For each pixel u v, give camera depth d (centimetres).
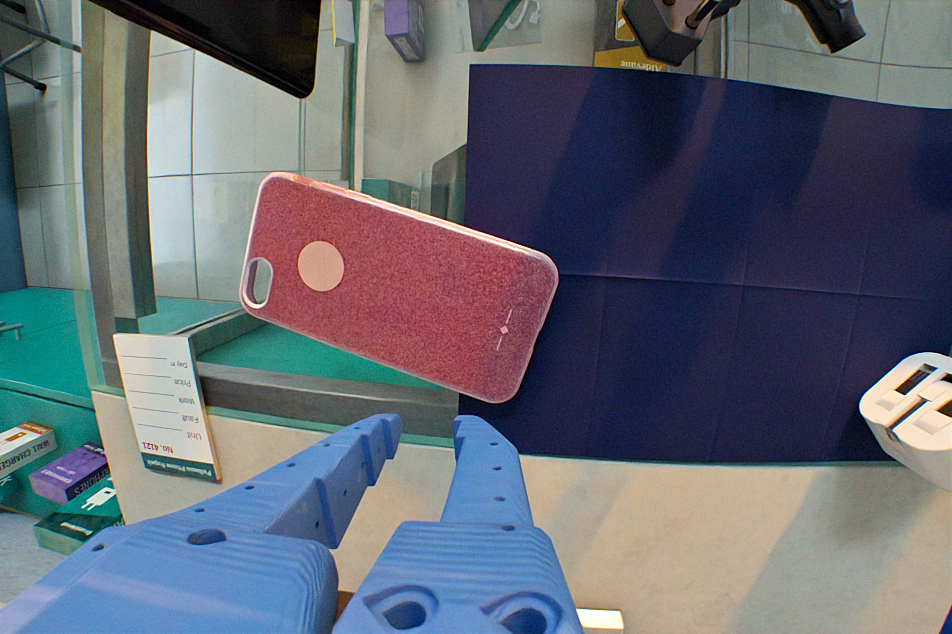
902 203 15.3
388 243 17.8
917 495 17.9
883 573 19.1
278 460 22.2
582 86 16.4
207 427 22.3
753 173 16.1
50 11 114.1
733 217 16.6
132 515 25.4
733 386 18.1
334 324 18.9
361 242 18.0
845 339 16.9
